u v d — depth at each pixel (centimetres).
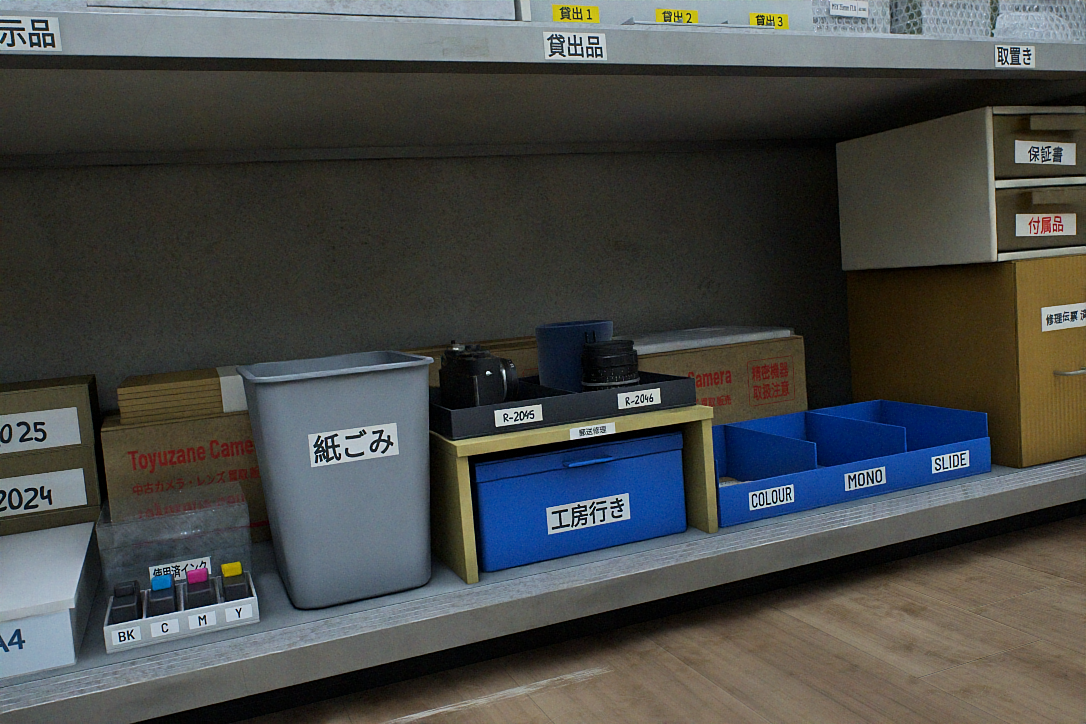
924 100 130.7
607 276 149.6
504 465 90.2
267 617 82.7
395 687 85.6
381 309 135.6
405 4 77.2
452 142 134.2
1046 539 112.7
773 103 123.1
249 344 128.7
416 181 136.6
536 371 121.6
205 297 126.2
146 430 103.2
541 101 108.7
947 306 122.3
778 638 89.7
